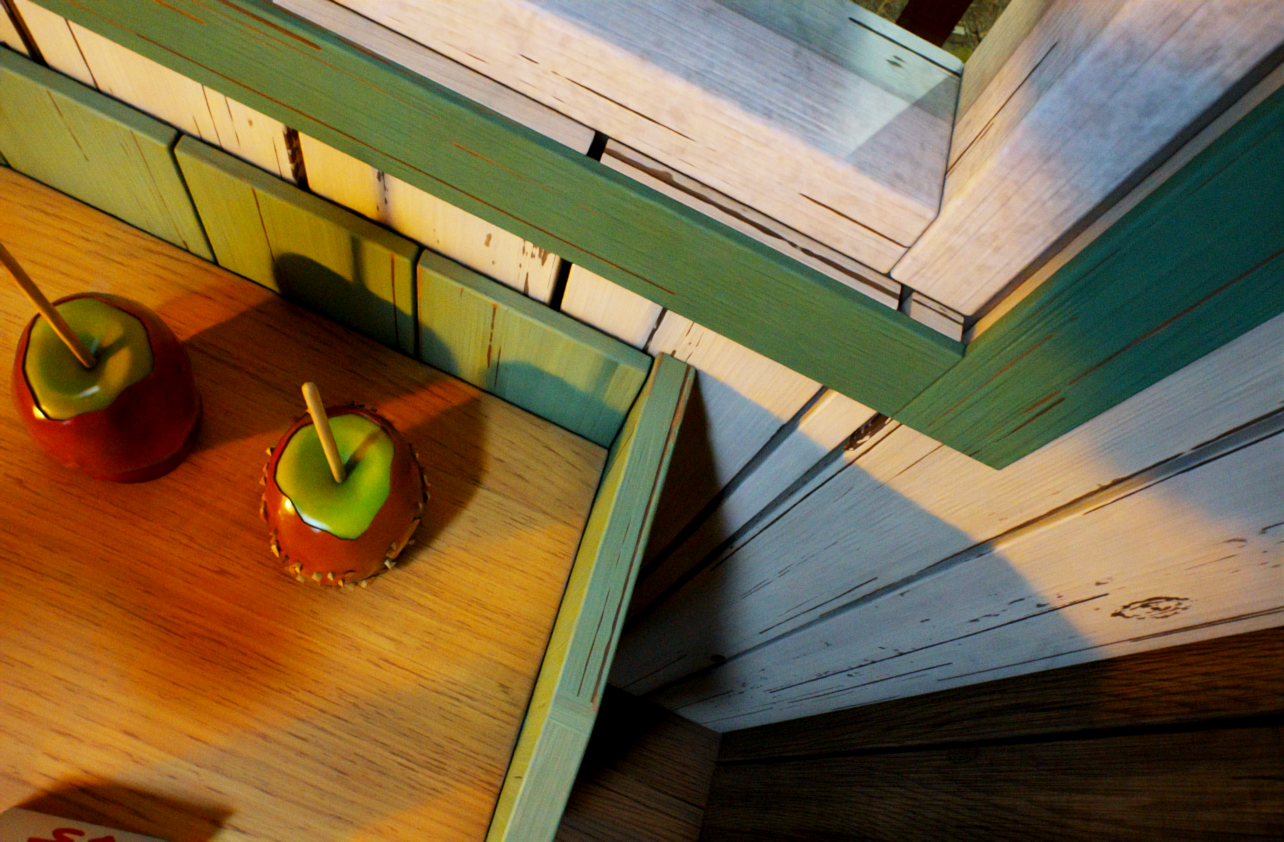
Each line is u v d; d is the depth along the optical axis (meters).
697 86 0.292
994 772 0.607
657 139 0.316
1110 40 0.226
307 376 0.472
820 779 0.880
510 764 0.432
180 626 0.415
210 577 0.426
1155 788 0.467
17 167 0.471
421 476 0.425
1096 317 0.286
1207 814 0.431
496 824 0.393
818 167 0.299
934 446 0.399
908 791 0.709
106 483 0.429
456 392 0.489
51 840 0.357
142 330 0.390
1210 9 0.210
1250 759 0.418
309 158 0.386
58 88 0.393
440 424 0.481
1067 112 0.247
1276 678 0.419
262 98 0.352
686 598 0.745
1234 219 0.237
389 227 0.411
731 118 0.295
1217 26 0.213
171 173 0.415
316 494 0.385
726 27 0.305
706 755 1.237
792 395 0.407
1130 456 0.352
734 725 1.159
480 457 0.480
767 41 0.307
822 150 0.296
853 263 0.333
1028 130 0.257
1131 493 0.374
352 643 0.431
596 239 0.351
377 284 0.435
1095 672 0.543
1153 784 0.469
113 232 0.474
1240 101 0.226
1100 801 0.502
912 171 0.302
